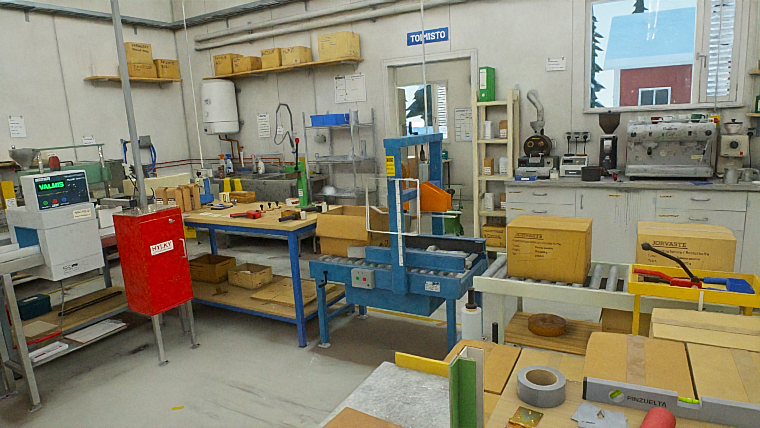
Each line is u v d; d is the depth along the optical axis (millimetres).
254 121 6107
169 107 6518
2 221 4199
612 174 3751
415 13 4742
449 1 4450
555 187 3827
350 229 2969
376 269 2811
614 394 1094
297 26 5359
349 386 2667
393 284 2713
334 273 2972
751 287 1806
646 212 3530
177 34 6493
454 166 8248
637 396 1065
